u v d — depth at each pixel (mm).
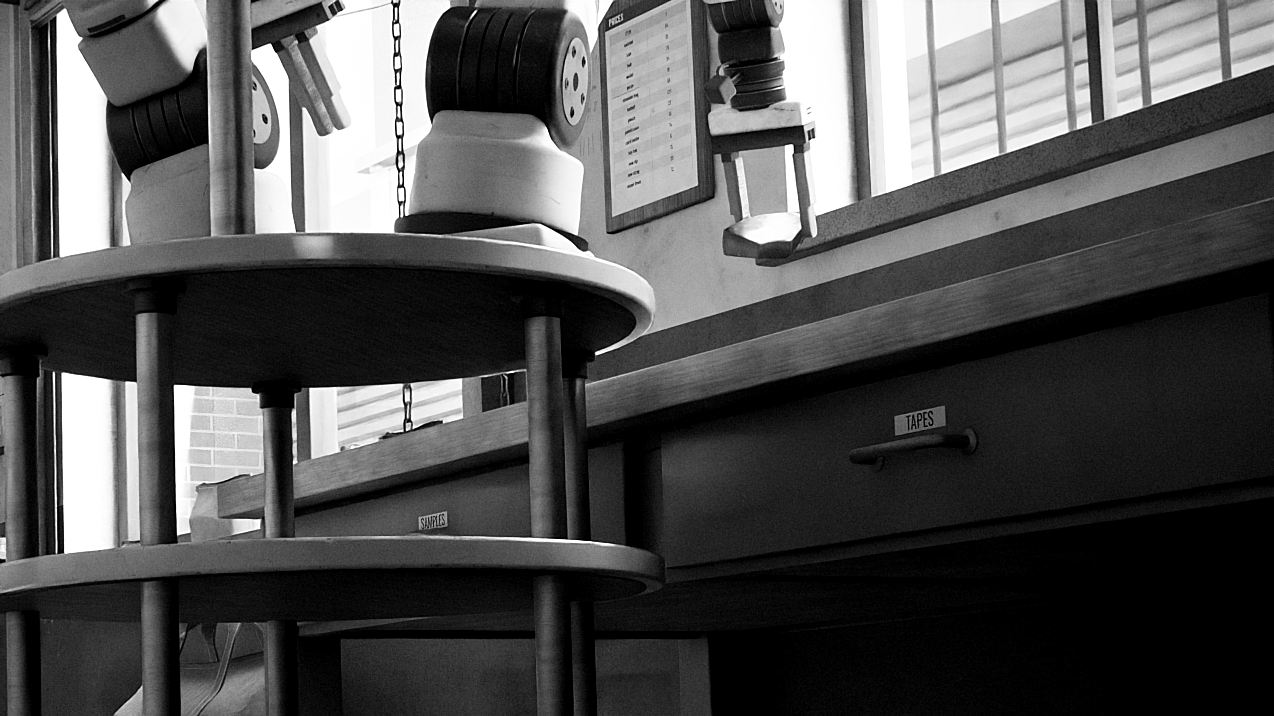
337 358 2189
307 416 4673
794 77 3276
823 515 2046
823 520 2046
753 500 2127
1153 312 1767
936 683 2978
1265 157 2570
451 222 2030
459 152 2046
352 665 4234
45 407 5424
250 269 1801
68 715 5318
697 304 3412
